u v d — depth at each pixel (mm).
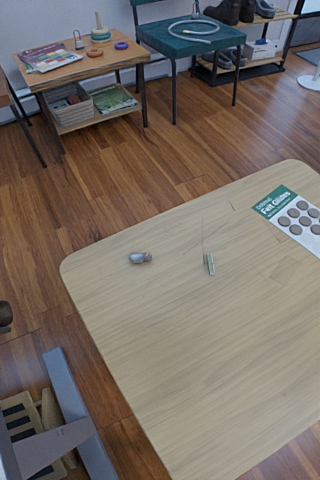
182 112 1667
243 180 498
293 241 430
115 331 368
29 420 746
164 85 1845
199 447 293
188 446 294
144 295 393
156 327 369
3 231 1249
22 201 1337
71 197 1337
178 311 380
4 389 902
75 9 1349
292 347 348
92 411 865
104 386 907
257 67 1965
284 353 344
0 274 1136
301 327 360
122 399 884
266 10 1521
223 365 341
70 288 401
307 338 352
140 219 1256
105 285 402
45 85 1097
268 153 1459
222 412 312
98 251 432
